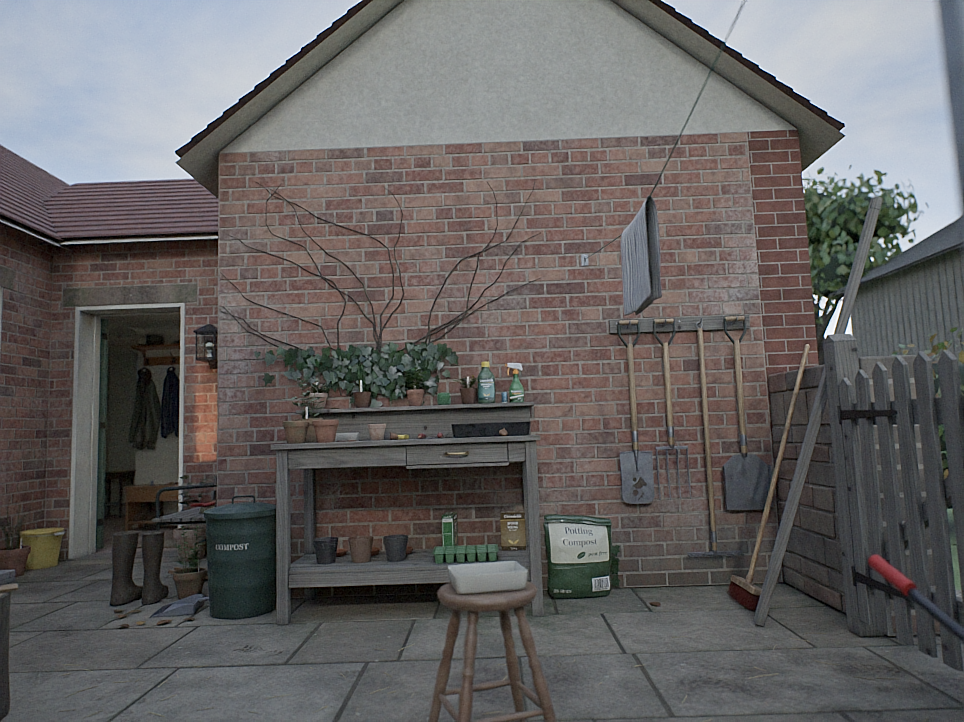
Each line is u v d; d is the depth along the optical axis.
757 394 3.885
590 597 3.602
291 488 3.872
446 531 3.660
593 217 4.007
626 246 2.658
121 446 8.737
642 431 3.872
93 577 4.621
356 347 3.903
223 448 3.901
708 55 4.026
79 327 5.551
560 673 2.499
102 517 5.770
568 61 4.115
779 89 3.958
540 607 3.259
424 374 3.896
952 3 0.788
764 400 3.880
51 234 5.316
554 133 4.069
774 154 4.033
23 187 6.197
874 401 2.889
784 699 2.198
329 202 4.044
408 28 4.153
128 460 8.717
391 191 4.044
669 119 4.067
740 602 3.271
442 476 3.866
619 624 3.091
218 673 2.633
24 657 2.918
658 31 4.133
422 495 3.856
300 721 2.163
